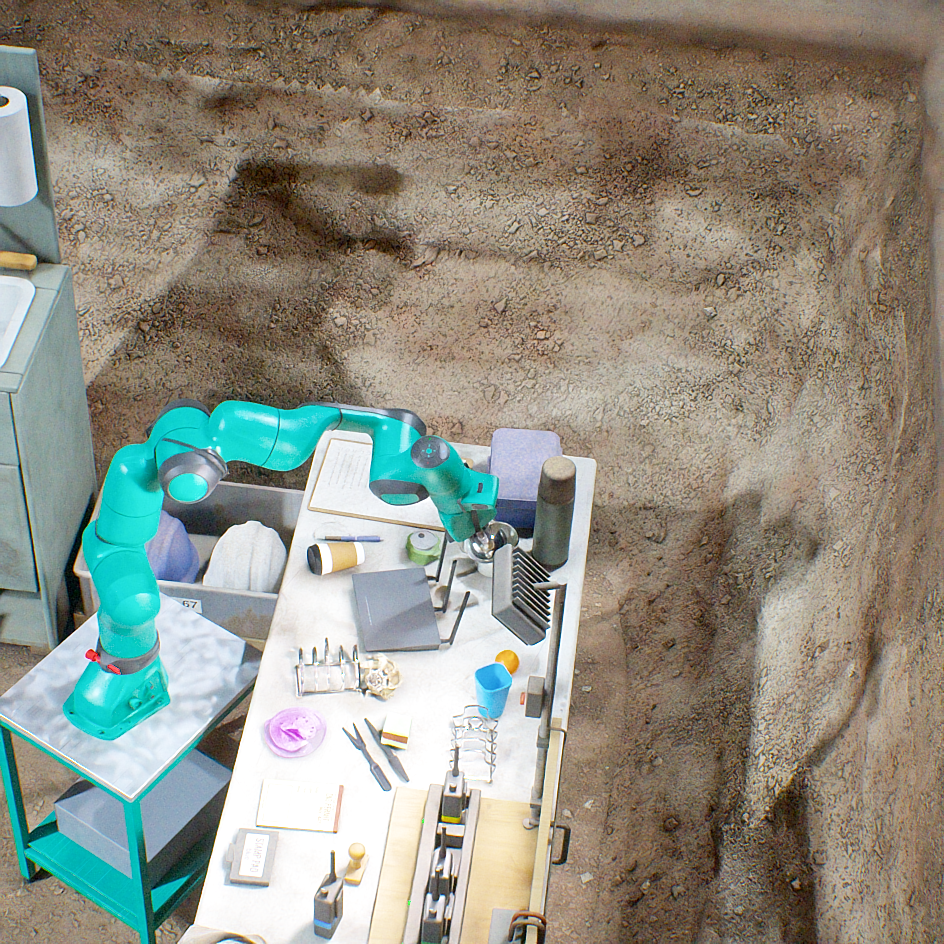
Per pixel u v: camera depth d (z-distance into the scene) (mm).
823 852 3899
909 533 3855
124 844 4277
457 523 3905
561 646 4067
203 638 4219
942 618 3535
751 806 4221
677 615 4961
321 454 4432
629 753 4772
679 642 4900
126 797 3937
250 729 3889
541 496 4092
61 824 4386
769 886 4025
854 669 4042
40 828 4419
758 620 4622
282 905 3613
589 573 5220
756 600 4672
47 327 4496
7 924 4416
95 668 4027
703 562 4995
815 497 4650
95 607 4899
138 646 3977
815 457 4736
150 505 3731
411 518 4298
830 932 3788
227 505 5080
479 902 3611
